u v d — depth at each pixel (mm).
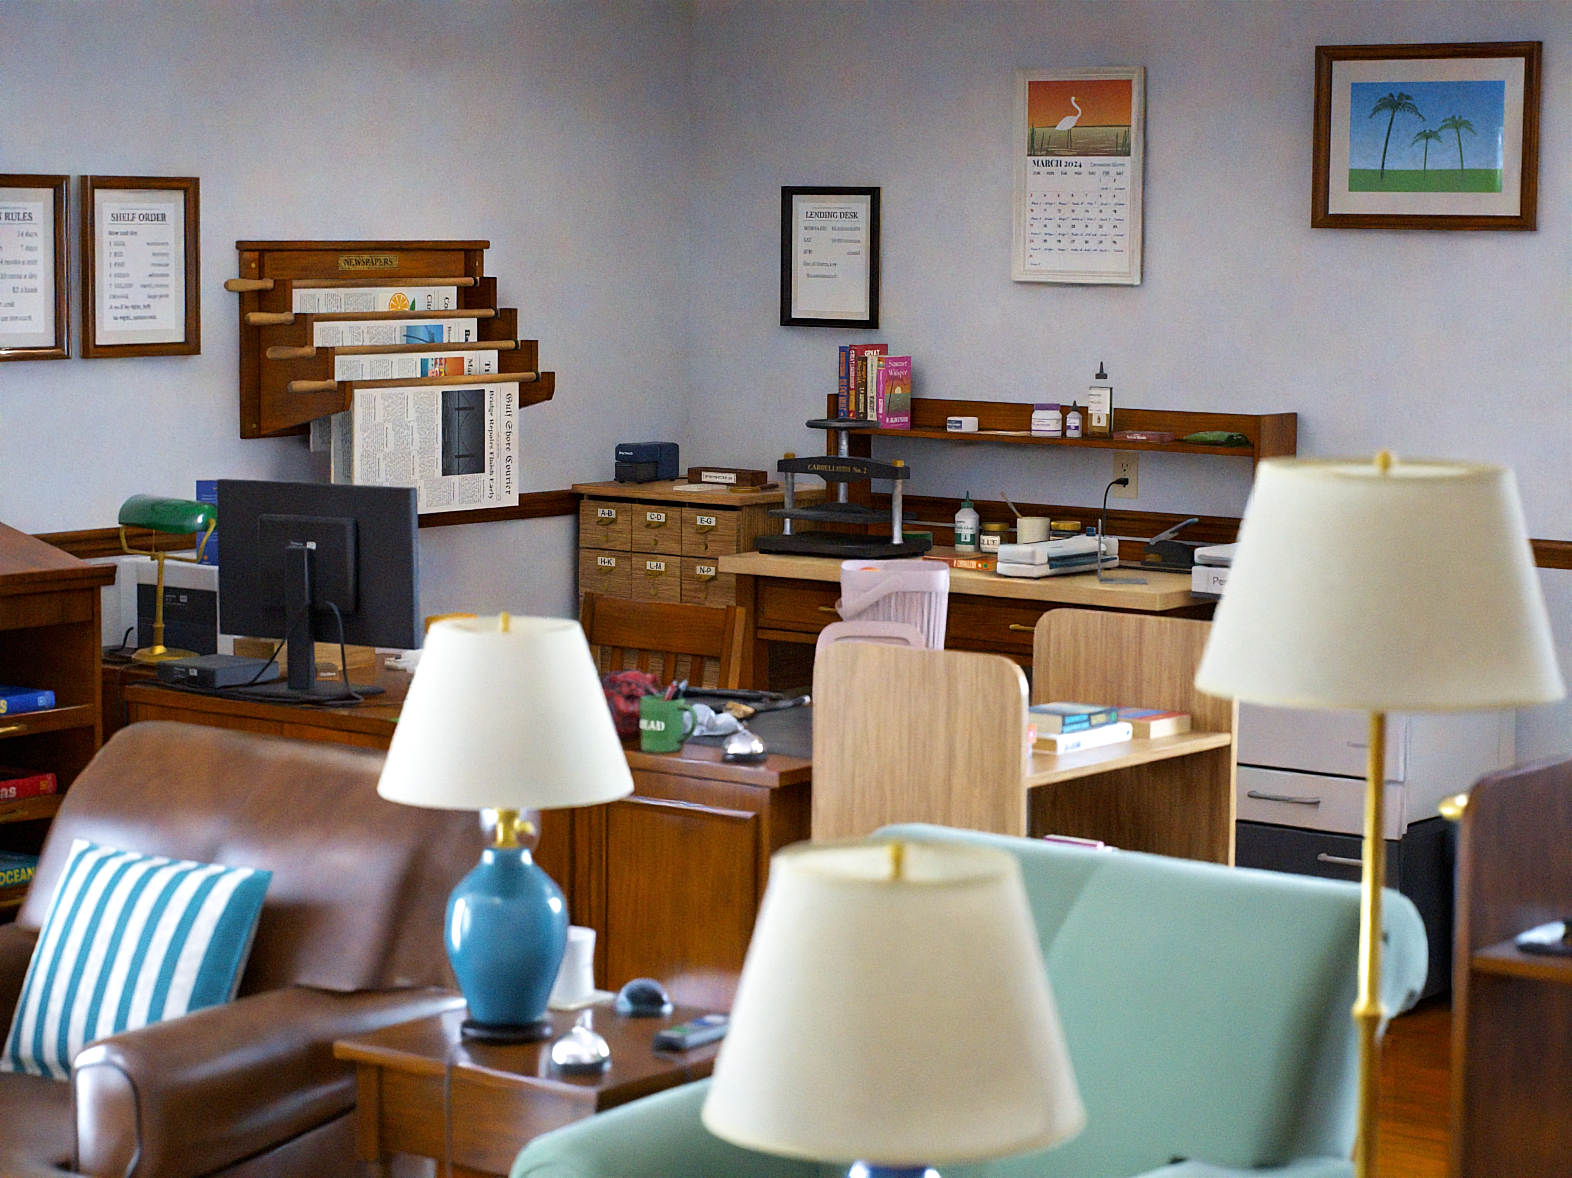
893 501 8759
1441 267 8265
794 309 9383
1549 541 8133
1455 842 7901
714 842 6471
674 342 9589
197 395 8254
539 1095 4762
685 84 9545
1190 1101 4401
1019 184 8913
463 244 8873
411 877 5288
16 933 5664
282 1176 5100
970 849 3324
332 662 7662
